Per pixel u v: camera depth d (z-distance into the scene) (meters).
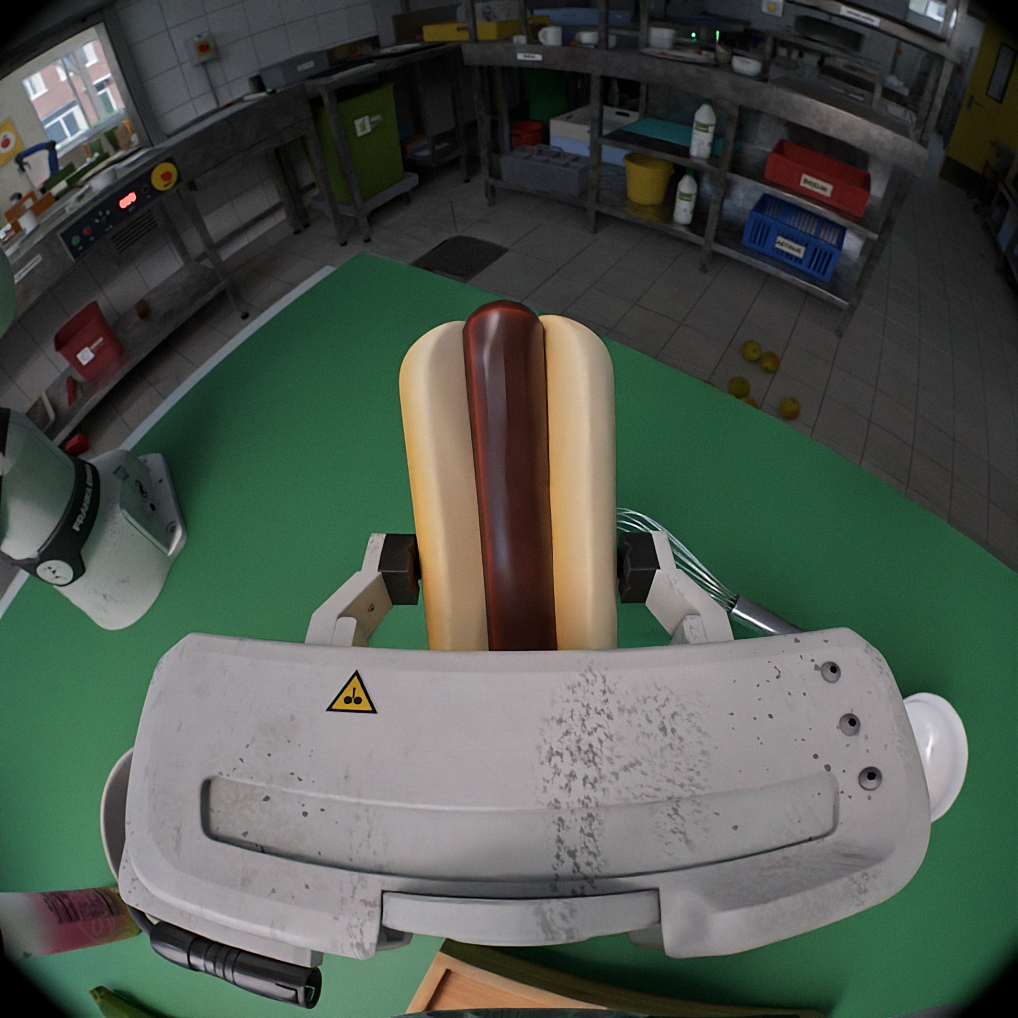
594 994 0.206
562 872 0.077
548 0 2.394
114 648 0.379
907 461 1.344
